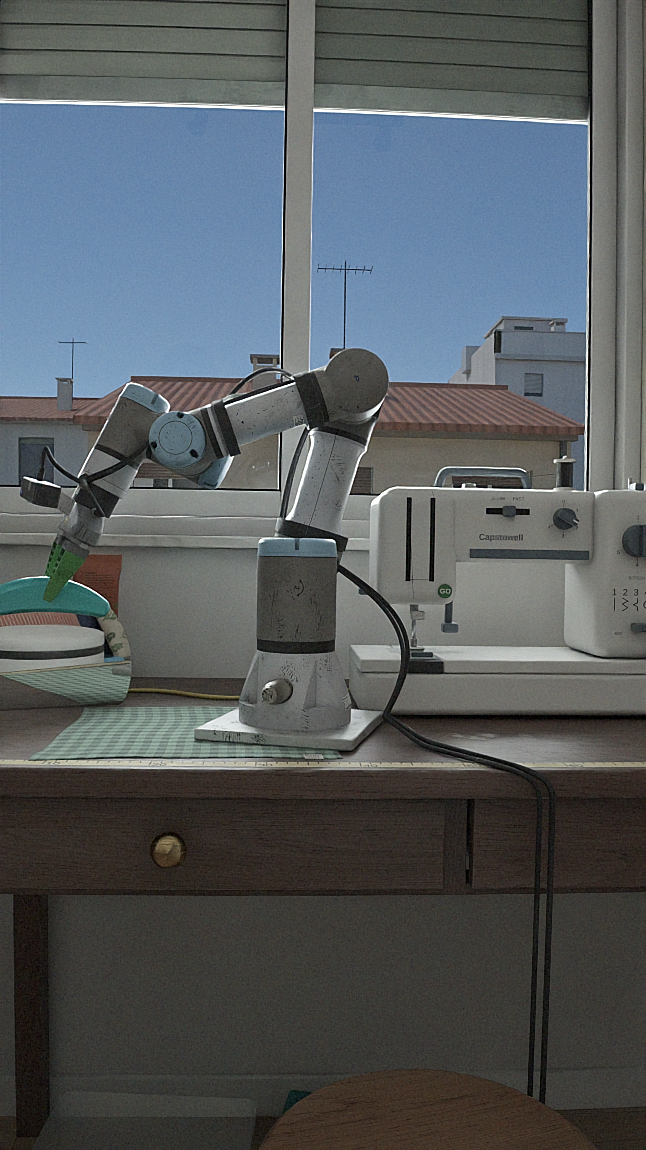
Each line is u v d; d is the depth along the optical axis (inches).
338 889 32.35
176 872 32.04
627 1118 54.72
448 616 45.35
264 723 35.84
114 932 54.47
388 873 32.41
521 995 55.79
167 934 54.63
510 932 55.67
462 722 40.54
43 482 40.79
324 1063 55.28
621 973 56.08
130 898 54.47
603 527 41.85
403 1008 55.44
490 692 41.03
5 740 34.91
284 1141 27.27
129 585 54.06
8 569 53.69
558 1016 55.94
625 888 33.67
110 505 42.07
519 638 55.29
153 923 54.57
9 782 30.51
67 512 41.57
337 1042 55.29
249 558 54.38
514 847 32.62
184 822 32.01
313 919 55.04
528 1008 55.83
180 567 54.19
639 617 41.89
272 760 32.39
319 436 41.51
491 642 55.21
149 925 54.56
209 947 54.77
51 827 31.79
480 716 42.16
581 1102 55.66
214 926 54.76
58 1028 54.43
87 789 30.65
